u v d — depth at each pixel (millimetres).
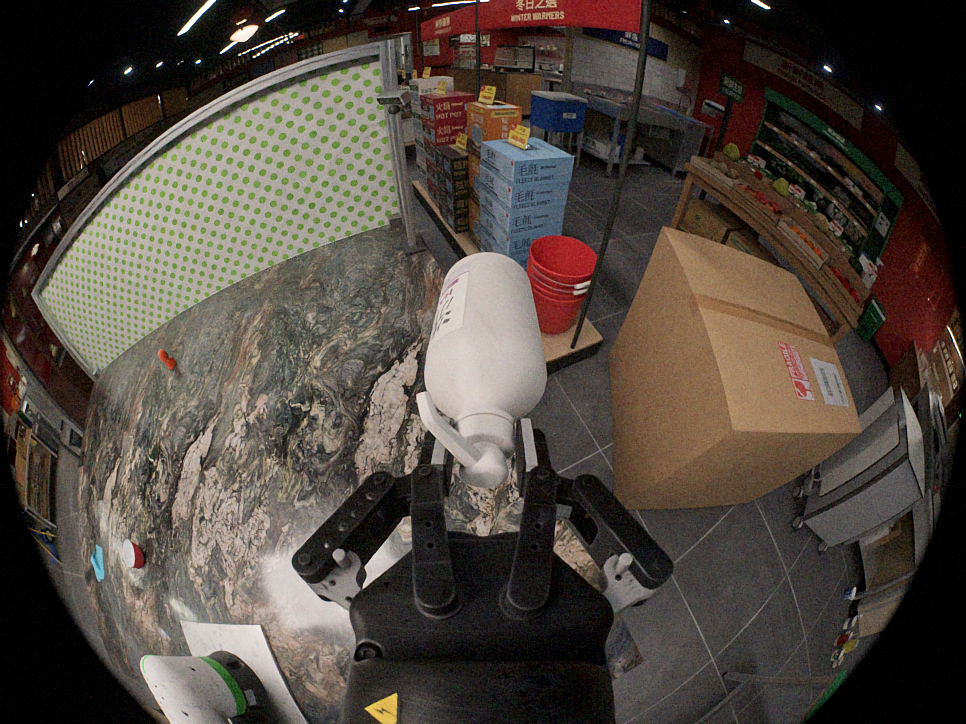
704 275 811
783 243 1245
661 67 2434
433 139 1718
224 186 611
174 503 447
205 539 419
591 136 2889
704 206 1892
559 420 1391
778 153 2005
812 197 2014
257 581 394
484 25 864
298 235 869
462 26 991
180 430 555
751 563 909
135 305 647
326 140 677
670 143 2790
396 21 4125
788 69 1055
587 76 2493
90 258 384
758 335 680
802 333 691
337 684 298
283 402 614
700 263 847
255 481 510
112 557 282
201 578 364
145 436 529
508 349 174
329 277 840
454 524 490
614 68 2429
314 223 865
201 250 706
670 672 684
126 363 676
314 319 748
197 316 783
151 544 367
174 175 474
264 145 592
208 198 604
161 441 530
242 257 815
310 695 269
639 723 536
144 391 612
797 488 1034
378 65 554
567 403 1438
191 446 535
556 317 1377
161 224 548
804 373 604
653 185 2963
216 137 483
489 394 172
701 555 990
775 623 656
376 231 967
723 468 709
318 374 655
